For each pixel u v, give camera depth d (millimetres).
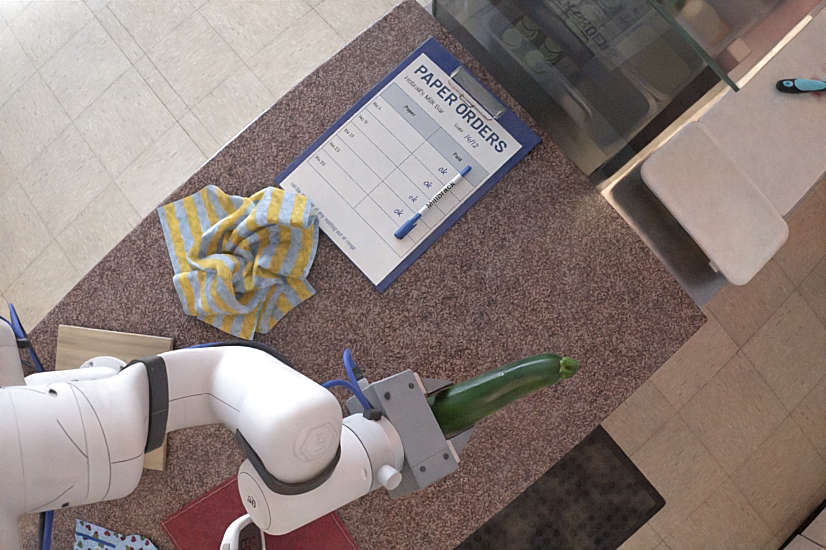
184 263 863
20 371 597
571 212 857
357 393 557
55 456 317
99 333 852
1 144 1911
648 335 840
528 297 849
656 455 1764
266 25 1912
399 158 865
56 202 1885
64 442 323
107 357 839
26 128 1912
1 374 563
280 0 1918
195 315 843
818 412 1755
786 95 993
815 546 1511
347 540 825
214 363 501
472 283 853
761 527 1731
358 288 857
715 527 1737
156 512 838
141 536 833
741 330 1787
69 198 1884
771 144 986
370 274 853
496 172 861
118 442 348
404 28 887
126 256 871
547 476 1761
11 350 588
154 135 1892
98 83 1916
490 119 863
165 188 1875
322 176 866
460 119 868
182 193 876
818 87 968
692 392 1776
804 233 1805
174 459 844
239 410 462
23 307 1859
